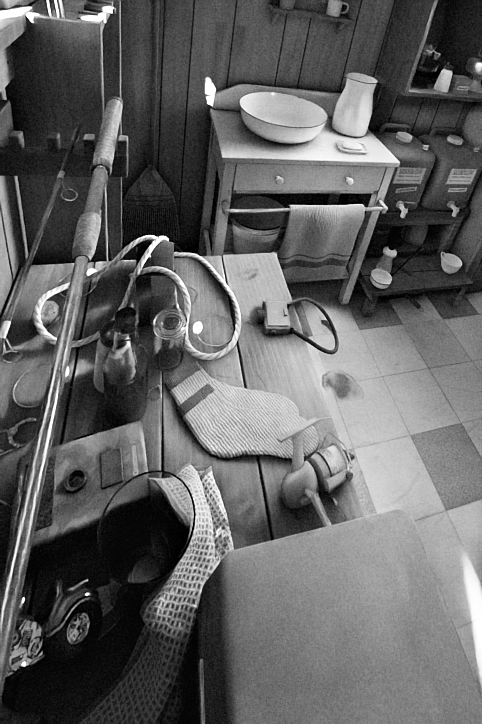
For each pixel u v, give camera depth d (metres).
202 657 0.353
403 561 0.371
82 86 0.706
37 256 0.843
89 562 0.467
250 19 1.606
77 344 0.681
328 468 0.562
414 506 1.299
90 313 0.745
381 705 0.297
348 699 0.296
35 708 0.377
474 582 1.163
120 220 1.304
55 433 0.571
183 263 0.898
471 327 2.016
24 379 0.625
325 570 0.355
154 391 0.647
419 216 1.988
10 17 0.593
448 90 1.802
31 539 0.230
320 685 0.299
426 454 1.445
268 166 1.465
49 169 0.593
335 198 2.117
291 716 0.285
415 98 2.018
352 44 1.781
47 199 0.789
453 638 0.334
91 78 0.704
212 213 2.008
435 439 1.498
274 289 0.883
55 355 0.319
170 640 0.386
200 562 0.432
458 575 1.170
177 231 1.909
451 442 1.500
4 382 0.616
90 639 0.387
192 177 1.878
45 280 0.789
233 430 0.611
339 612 0.334
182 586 0.418
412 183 1.881
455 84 1.769
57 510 0.458
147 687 0.381
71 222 0.827
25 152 0.573
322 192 1.606
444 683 0.312
